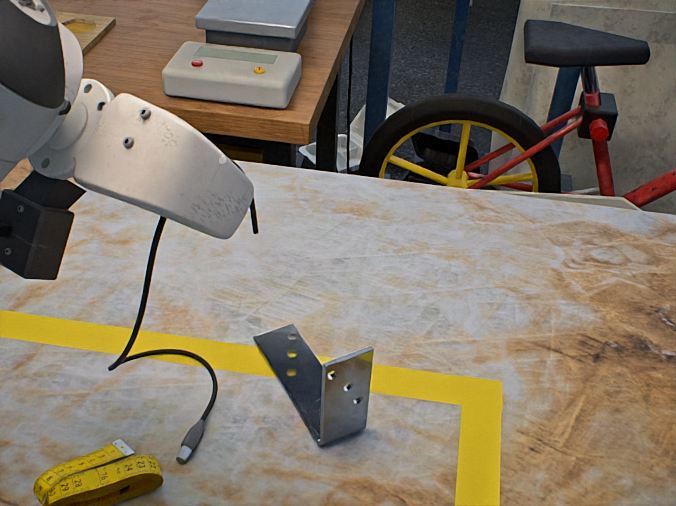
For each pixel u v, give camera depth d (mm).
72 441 683
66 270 859
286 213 957
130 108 424
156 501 640
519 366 772
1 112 273
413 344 790
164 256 884
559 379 761
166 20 1474
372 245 914
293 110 1221
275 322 808
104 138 424
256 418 710
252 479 659
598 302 851
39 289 834
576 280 878
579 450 695
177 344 778
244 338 788
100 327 793
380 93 1918
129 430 694
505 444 697
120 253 886
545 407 732
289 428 702
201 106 1220
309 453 682
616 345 800
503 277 878
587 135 1426
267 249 901
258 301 832
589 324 823
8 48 269
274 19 1284
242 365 759
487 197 1000
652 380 764
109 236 909
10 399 716
